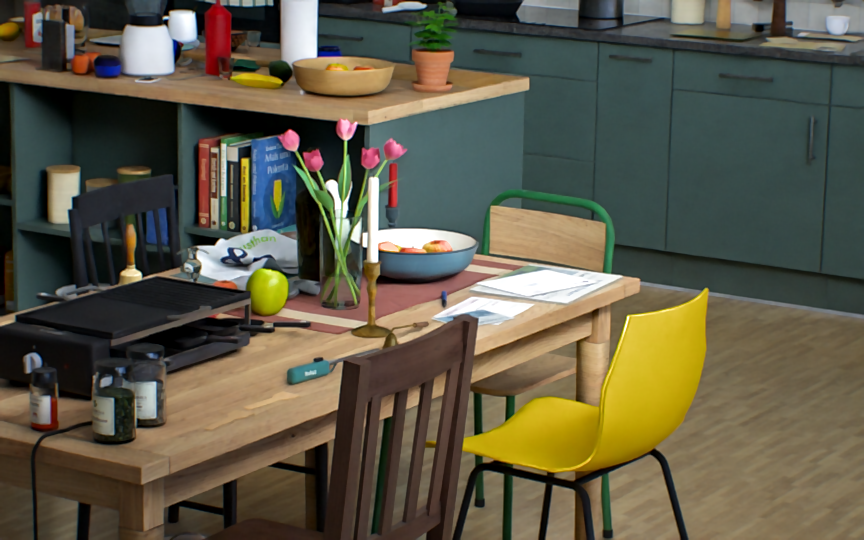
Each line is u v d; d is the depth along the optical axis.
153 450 4.133
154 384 4.246
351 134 5.228
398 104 6.904
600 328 5.491
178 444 4.171
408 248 5.416
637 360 4.947
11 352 4.490
